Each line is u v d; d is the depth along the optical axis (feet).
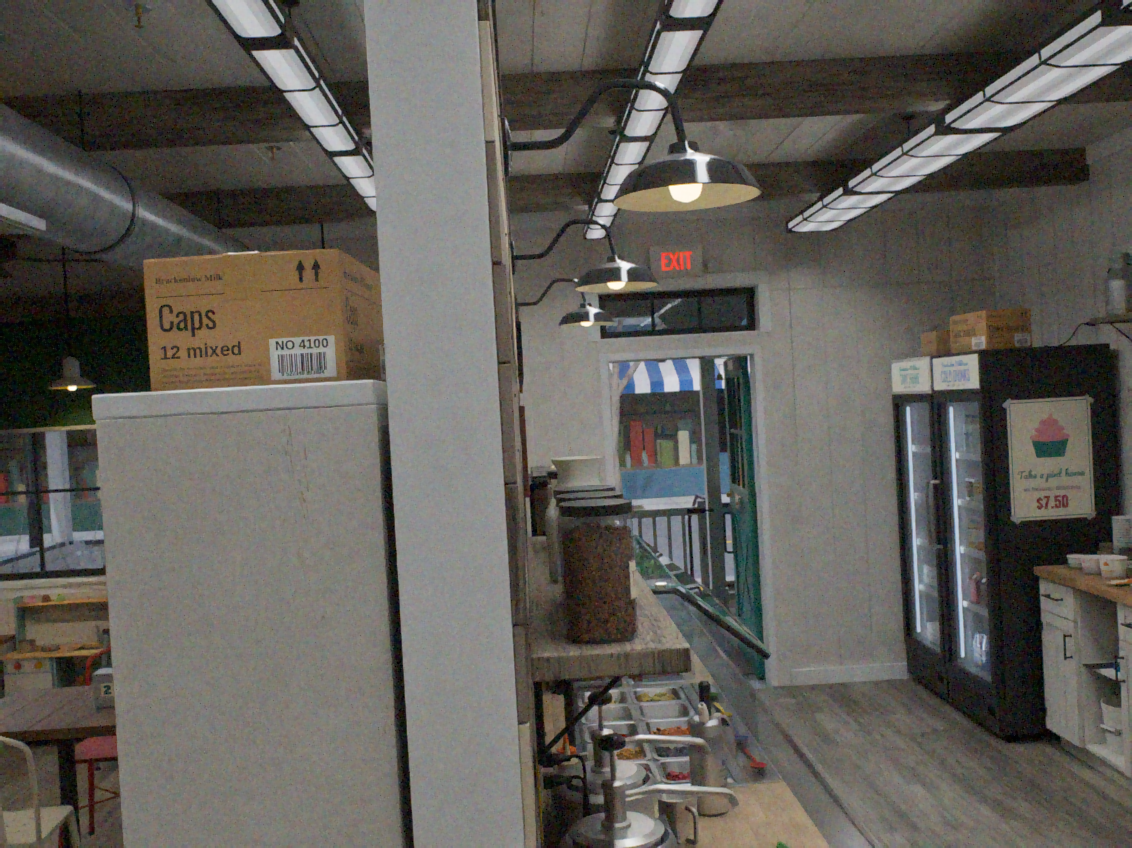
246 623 4.314
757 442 22.879
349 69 12.473
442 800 4.266
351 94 12.907
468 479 4.243
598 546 4.502
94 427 22.201
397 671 4.519
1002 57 13.130
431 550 4.245
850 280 22.768
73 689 15.391
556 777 6.675
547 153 17.199
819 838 7.629
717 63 13.021
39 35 10.863
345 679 4.330
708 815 8.140
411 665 4.252
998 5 11.546
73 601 22.002
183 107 12.852
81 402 22.210
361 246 22.450
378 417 4.348
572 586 4.555
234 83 12.753
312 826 4.338
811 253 22.732
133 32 10.950
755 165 18.816
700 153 6.164
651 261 22.471
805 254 22.729
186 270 4.658
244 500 4.304
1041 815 15.378
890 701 21.331
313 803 4.337
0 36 10.830
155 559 4.298
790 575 22.858
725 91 13.039
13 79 12.166
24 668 21.379
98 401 4.279
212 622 4.310
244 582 4.311
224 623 4.312
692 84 13.026
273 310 4.654
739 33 11.980
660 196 6.635
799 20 11.668
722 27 11.754
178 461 4.293
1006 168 18.948
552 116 12.984
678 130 6.262
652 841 6.050
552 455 22.657
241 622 4.313
